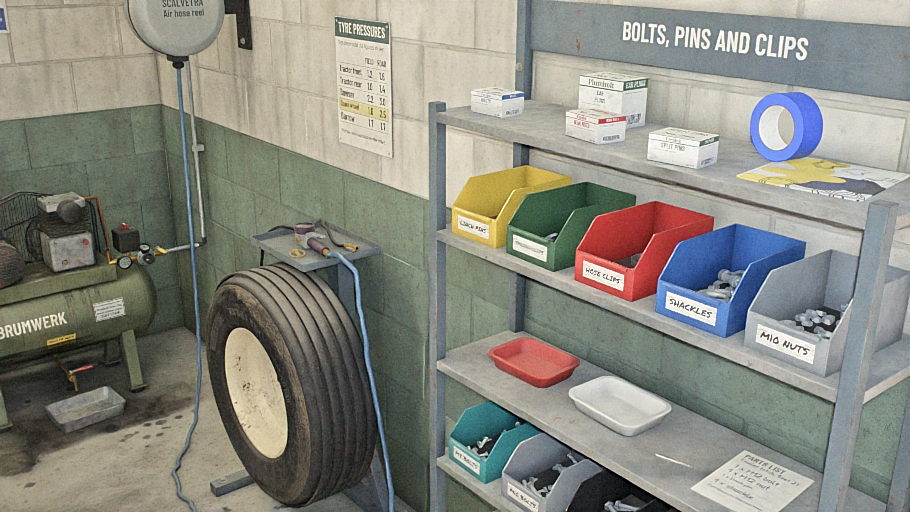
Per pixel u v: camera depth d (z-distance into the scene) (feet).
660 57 5.992
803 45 5.180
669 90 6.058
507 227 6.296
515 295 7.618
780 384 5.849
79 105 12.693
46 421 11.723
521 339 7.303
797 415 5.796
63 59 12.400
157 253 12.441
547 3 6.701
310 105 9.908
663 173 5.009
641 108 6.052
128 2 9.796
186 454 10.999
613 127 5.555
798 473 5.713
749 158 5.209
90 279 11.858
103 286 12.009
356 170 9.436
